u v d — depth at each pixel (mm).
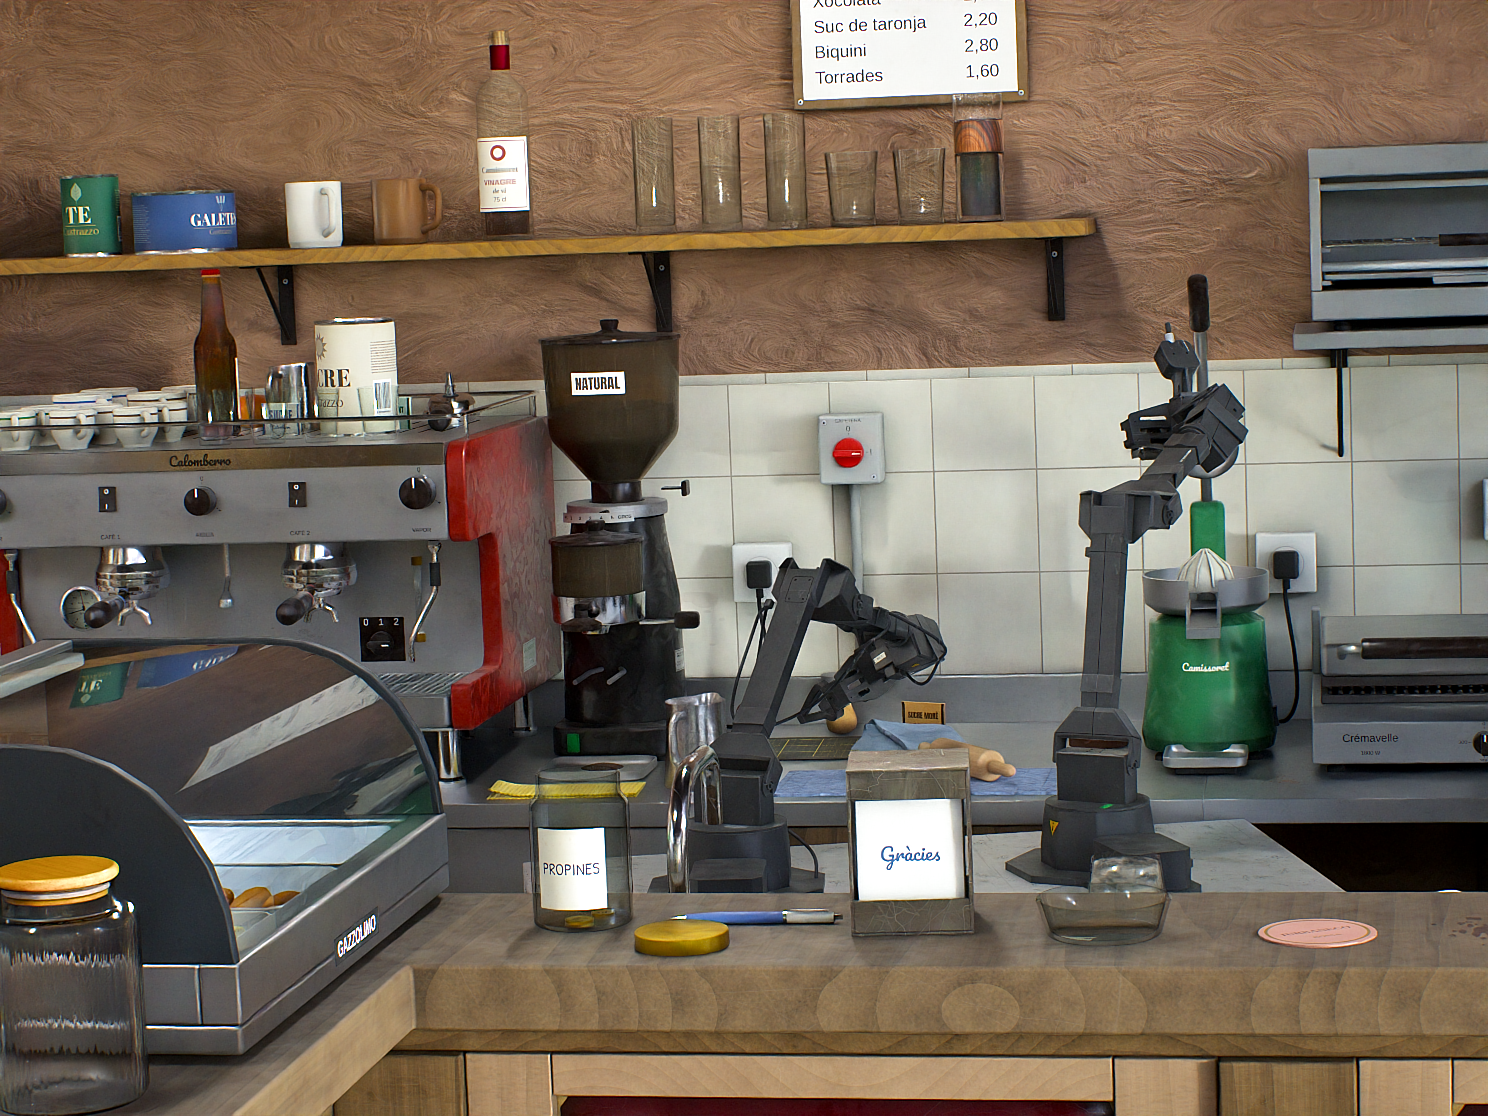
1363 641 4197
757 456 4821
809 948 2640
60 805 2343
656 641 4615
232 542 4443
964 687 4801
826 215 4772
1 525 4498
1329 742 4268
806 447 4807
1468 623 4420
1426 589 4675
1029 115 4705
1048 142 4705
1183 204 4682
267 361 4945
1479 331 4336
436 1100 2759
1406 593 4680
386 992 2572
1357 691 4318
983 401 4754
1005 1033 2559
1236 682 4394
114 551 4506
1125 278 4708
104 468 4458
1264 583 4413
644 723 4606
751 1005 2591
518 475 4654
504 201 4700
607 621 4476
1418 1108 2624
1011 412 4749
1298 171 4649
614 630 4598
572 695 4646
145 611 4546
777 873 3784
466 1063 2759
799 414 4803
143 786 2336
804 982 2582
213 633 4638
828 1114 2716
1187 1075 2653
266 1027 2392
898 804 2667
